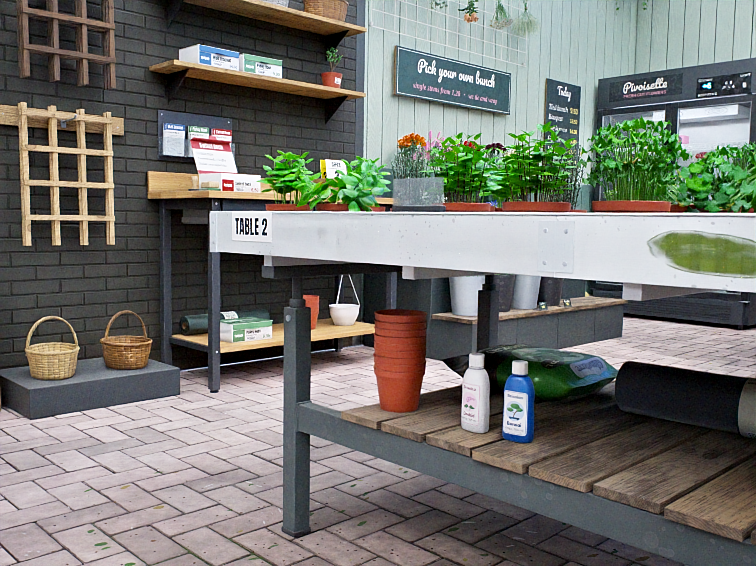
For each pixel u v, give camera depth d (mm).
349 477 2274
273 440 2642
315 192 1693
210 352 3324
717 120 6243
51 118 3197
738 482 1252
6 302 3197
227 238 1816
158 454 2465
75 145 3352
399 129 4766
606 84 6242
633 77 6068
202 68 3498
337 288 4391
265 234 1696
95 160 3420
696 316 5790
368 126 4580
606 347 4726
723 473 1323
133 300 3597
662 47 6608
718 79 5583
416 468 1529
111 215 3396
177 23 3652
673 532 1140
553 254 1152
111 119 3369
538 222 1169
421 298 4270
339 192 1670
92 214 3428
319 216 1559
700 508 1134
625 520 1197
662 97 5902
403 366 1644
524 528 1917
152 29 3565
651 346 4793
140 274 3612
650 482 1245
